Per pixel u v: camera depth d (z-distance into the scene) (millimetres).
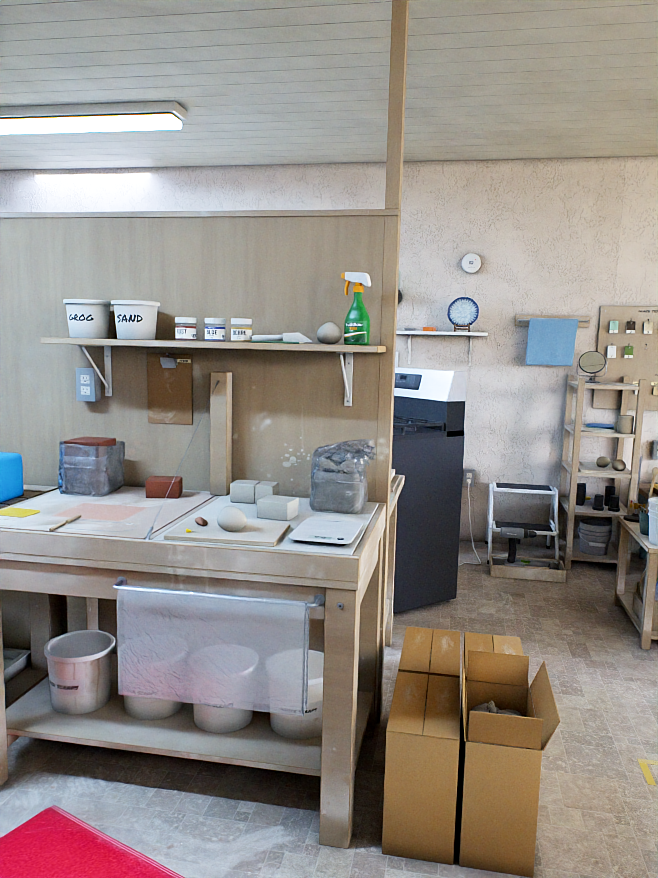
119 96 3475
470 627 3354
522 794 1757
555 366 4578
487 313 4609
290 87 3291
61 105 3620
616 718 2562
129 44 2859
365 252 2268
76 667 2164
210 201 4841
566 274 4488
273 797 2070
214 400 2361
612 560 4223
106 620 2628
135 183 4920
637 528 3422
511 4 2449
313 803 2047
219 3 2493
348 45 2814
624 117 3605
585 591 3895
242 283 2356
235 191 4800
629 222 4381
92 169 4963
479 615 3507
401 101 2184
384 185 4616
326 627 1789
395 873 1785
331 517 2140
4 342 2546
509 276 4552
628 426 4111
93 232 2426
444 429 3496
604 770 2244
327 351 2335
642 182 4336
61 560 1896
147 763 2220
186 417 2454
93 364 2378
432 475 3470
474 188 4517
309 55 2920
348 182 4655
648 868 1827
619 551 3655
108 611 2621
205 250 2363
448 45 2791
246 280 2352
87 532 1910
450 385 3468
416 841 1827
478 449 4742
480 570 4213
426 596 3559
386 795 1825
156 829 1924
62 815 1963
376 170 4612
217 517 1907
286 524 1997
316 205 4714
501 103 3438
